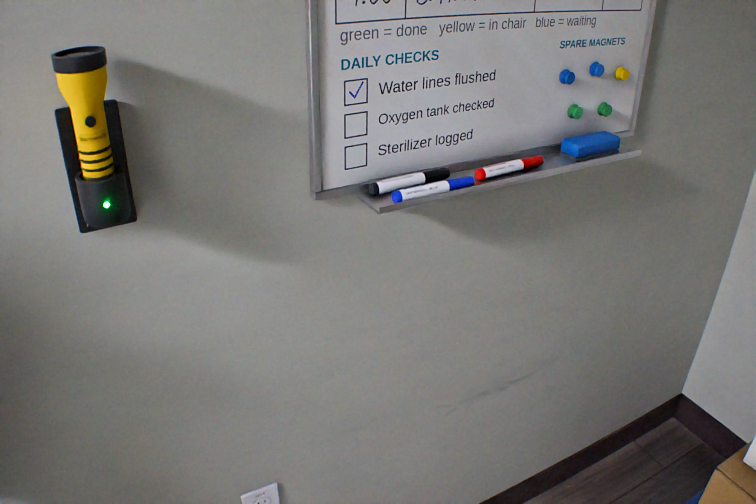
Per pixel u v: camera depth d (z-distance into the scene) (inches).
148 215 29.41
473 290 43.46
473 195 39.38
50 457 32.49
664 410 70.69
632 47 40.05
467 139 36.56
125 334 31.60
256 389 37.75
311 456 43.06
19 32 22.96
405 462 48.95
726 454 66.60
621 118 42.65
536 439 57.97
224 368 35.82
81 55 23.99
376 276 38.41
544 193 42.63
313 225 34.44
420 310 41.71
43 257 27.61
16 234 26.50
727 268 62.51
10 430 30.51
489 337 46.81
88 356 31.05
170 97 27.40
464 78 34.47
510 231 42.62
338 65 30.39
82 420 32.53
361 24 29.97
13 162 25.10
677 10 41.27
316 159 32.02
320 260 35.76
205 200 30.57
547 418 57.12
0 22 22.42
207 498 39.97
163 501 38.16
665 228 52.75
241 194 31.42
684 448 68.68
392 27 30.86
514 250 43.72
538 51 36.20
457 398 48.37
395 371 43.27
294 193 32.93
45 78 24.29
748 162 55.65
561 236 45.70
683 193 51.82
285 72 29.62
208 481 39.30
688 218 54.10
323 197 33.28
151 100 27.03
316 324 37.77
